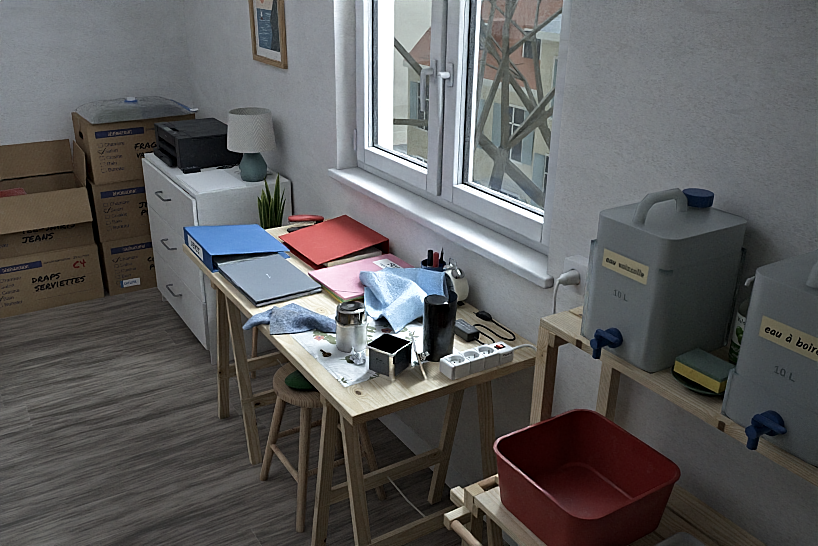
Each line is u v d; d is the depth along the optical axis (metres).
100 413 3.061
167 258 3.686
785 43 1.339
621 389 1.856
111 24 3.990
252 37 3.351
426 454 2.428
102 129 3.784
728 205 1.501
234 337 2.660
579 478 1.737
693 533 1.582
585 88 1.762
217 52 3.836
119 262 4.061
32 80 3.883
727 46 1.435
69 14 3.871
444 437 2.414
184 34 4.203
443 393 1.884
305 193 3.248
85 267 3.977
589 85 1.750
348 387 1.867
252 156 3.272
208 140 3.463
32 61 3.854
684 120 1.549
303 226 2.933
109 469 2.732
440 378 1.913
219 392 2.958
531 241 2.168
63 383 3.268
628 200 1.718
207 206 3.161
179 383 3.281
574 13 1.746
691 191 1.471
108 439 2.900
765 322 1.194
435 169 2.475
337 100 2.842
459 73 2.279
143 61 4.137
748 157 1.443
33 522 2.475
